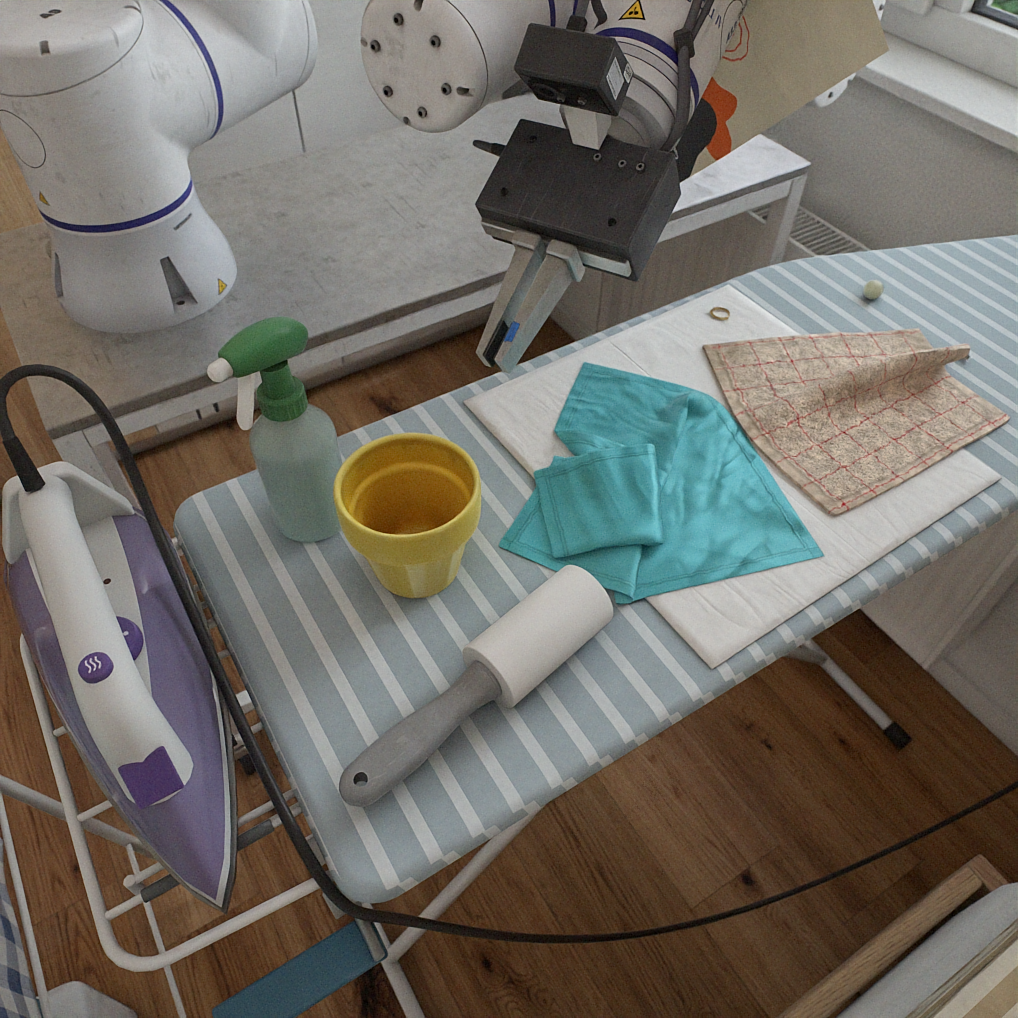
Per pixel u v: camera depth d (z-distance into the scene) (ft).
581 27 1.839
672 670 1.952
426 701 1.896
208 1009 3.989
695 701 1.915
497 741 1.834
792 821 4.594
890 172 4.085
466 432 2.464
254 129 5.084
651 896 4.335
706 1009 4.004
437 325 6.957
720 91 2.461
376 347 6.759
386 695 1.905
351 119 5.371
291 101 5.091
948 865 4.447
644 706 1.891
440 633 2.013
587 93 1.809
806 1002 2.967
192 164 5.024
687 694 1.914
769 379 2.601
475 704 1.786
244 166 5.201
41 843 4.488
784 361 2.655
